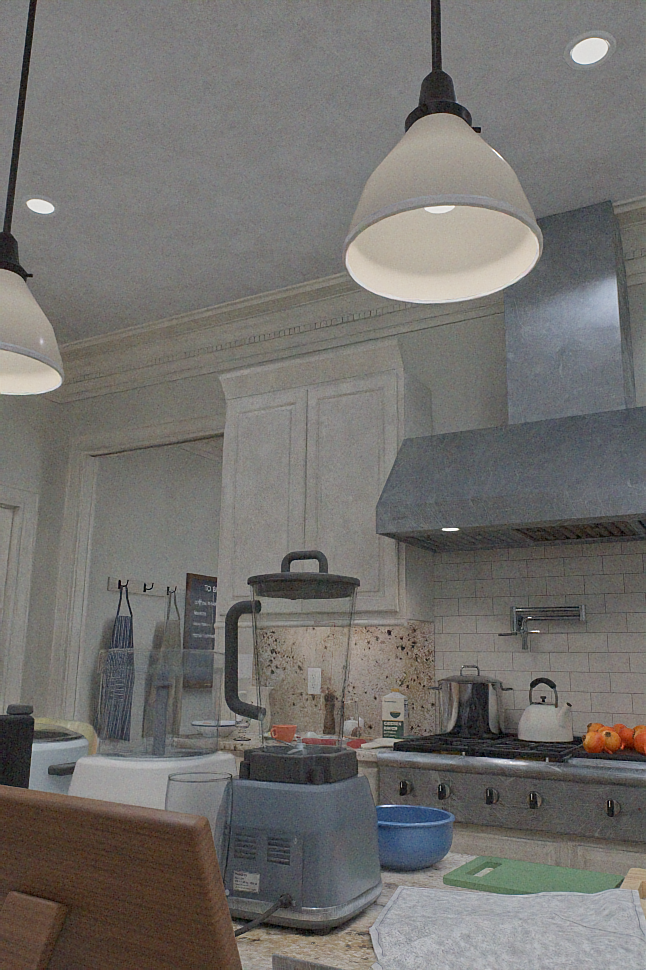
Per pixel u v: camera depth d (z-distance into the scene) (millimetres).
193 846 413
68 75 2429
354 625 3181
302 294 3838
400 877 1139
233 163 2849
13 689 4327
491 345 3501
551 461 2758
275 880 913
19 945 474
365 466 3299
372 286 1007
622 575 3025
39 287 3821
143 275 3688
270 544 3455
